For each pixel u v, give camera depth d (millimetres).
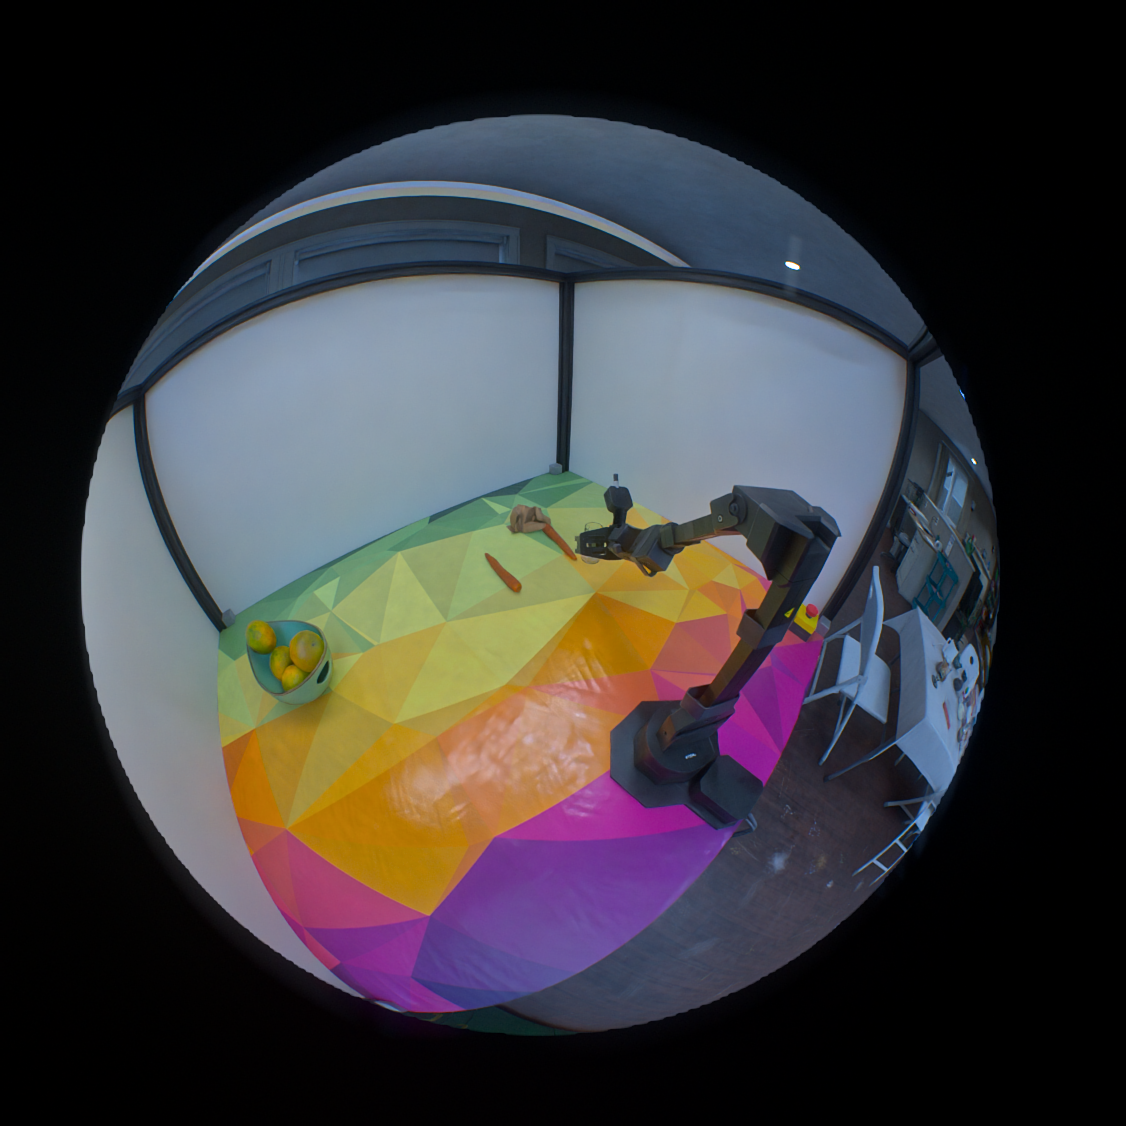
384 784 411
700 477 859
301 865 241
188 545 463
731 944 331
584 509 1063
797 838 663
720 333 567
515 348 878
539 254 1200
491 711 537
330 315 467
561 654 634
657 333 708
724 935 395
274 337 396
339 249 607
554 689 574
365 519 882
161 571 337
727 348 580
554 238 1143
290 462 626
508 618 706
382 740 474
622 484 1122
